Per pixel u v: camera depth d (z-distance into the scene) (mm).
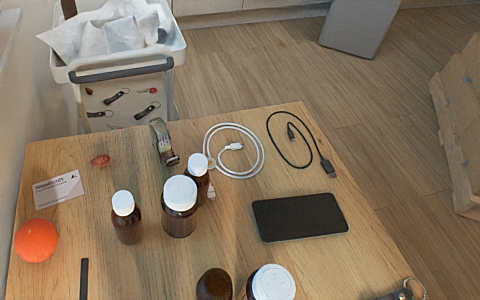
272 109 692
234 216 515
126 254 471
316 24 2334
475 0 2639
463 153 1312
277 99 1753
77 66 721
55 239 451
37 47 932
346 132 1576
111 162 594
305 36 2215
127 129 652
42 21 1036
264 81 1864
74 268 455
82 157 602
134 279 445
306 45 2134
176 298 427
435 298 1008
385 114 1664
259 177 568
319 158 596
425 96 1764
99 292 432
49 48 1092
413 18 2426
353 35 1959
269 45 2132
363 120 1634
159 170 581
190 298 427
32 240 428
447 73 1635
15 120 668
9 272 449
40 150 613
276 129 650
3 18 634
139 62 777
